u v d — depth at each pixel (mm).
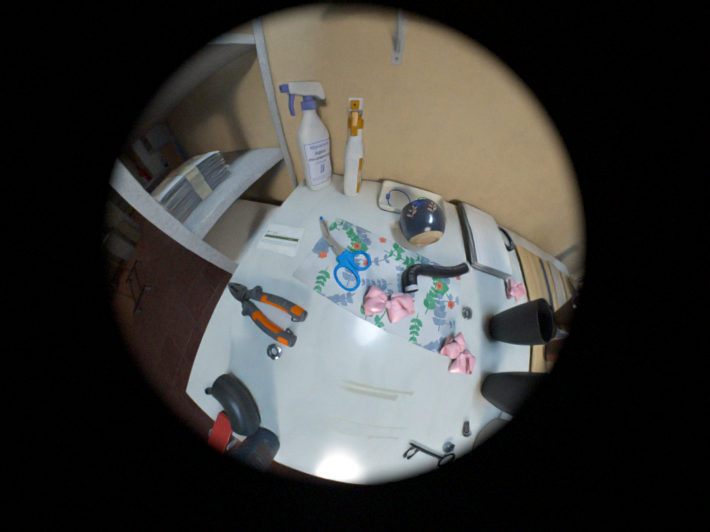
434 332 187
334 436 102
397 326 197
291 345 164
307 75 205
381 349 182
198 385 113
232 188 281
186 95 184
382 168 393
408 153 324
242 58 143
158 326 681
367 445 90
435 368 156
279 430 100
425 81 160
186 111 266
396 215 331
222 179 303
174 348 623
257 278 243
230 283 223
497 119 143
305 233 300
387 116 260
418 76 156
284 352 177
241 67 168
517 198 250
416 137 279
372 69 172
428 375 152
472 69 90
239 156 404
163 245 1270
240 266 255
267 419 109
